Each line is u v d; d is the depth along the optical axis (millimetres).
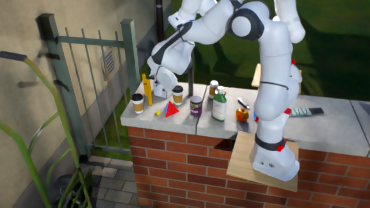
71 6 2120
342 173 1587
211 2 1388
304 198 1755
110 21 2770
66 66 2018
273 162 1263
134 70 1871
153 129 1676
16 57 1414
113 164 2440
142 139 1739
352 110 1672
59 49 1918
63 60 1976
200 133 1583
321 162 1573
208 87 1873
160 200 2048
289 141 1453
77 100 2342
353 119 1607
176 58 1276
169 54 1261
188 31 1156
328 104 1720
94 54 2534
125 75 3259
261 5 1055
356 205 1704
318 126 1560
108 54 2792
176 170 1837
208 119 1612
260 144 1264
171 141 1702
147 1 3757
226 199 1902
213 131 1557
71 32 2156
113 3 2792
